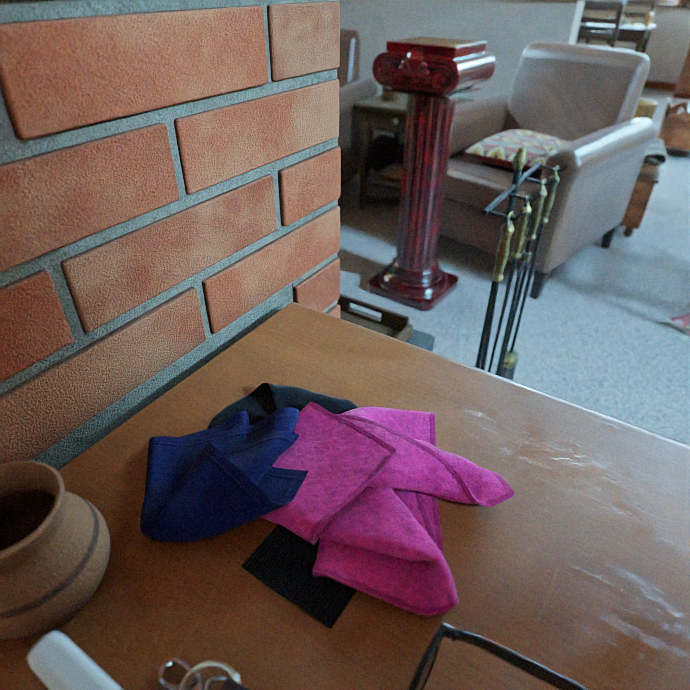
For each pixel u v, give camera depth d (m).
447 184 2.127
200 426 0.435
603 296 2.131
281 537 0.348
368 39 3.062
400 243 2.022
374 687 0.276
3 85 0.293
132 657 0.287
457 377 0.491
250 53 0.442
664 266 2.360
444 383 0.484
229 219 0.493
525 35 2.612
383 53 1.612
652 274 2.295
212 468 0.365
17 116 0.304
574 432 0.433
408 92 1.650
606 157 1.861
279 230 0.573
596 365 1.753
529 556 0.340
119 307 0.417
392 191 3.123
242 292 0.544
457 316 1.994
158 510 0.355
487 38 2.714
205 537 0.339
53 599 0.267
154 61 0.368
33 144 0.323
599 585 0.324
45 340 0.369
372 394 0.470
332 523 0.341
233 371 0.495
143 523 0.347
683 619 0.306
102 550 0.296
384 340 0.539
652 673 0.282
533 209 1.033
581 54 2.174
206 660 0.286
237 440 0.406
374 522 0.338
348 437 0.388
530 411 0.454
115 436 0.425
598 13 6.171
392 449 0.372
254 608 0.311
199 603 0.313
